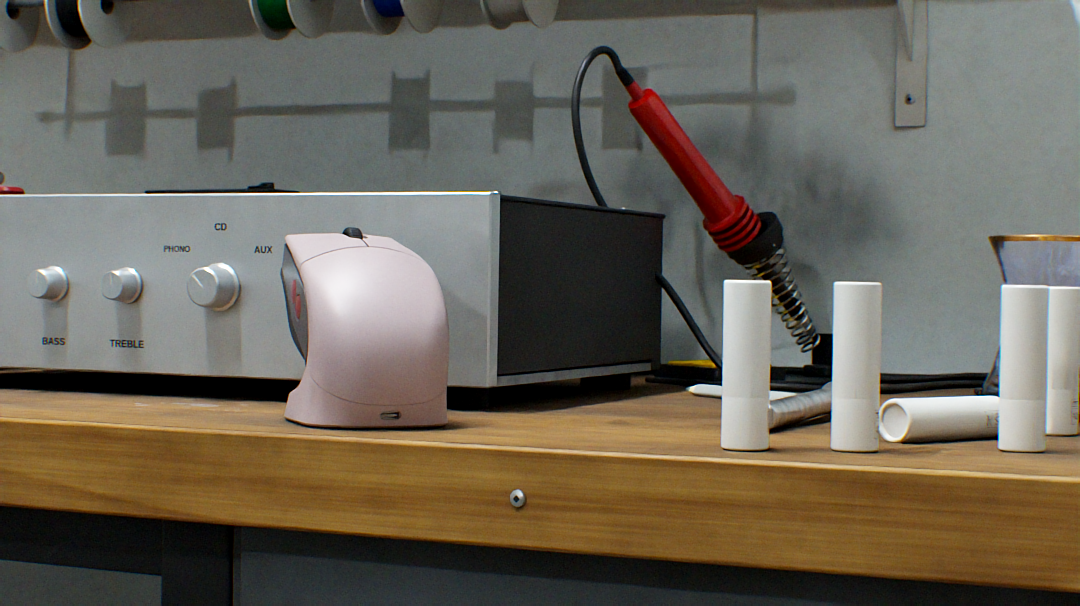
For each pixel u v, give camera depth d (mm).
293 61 1551
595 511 729
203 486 804
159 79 1607
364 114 1523
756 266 1269
